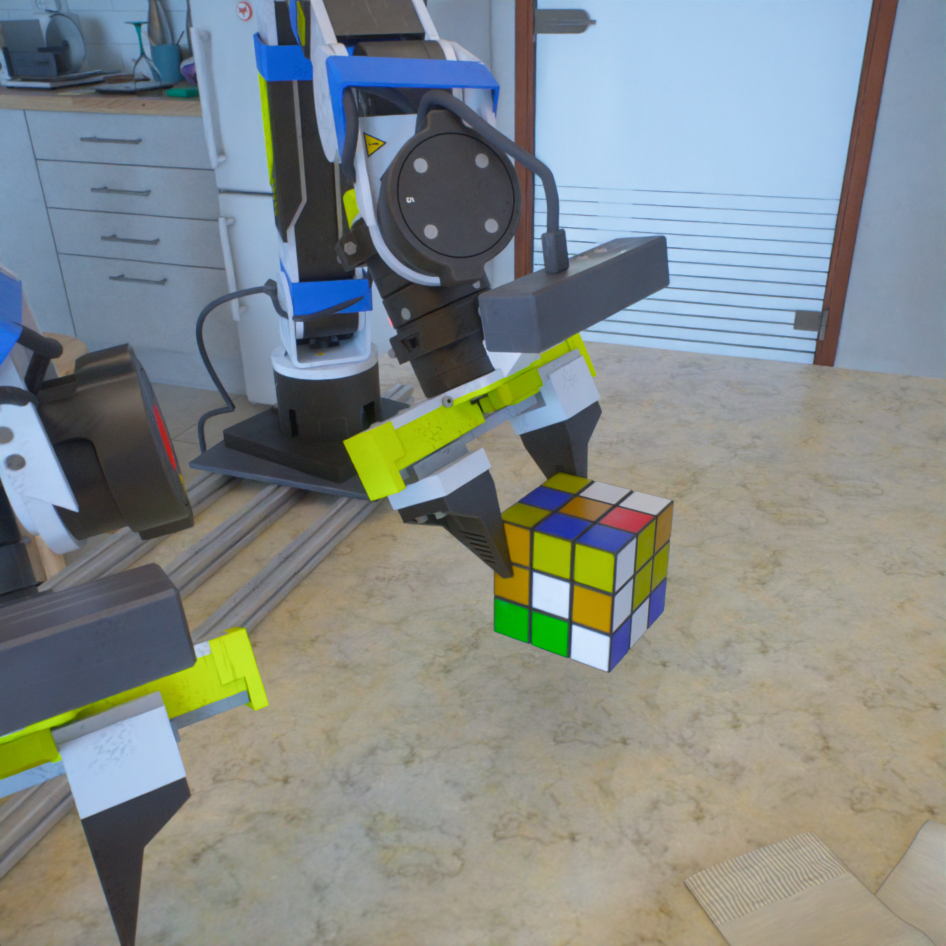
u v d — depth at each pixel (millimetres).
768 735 573
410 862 495
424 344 487
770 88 2702
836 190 2759
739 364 1116
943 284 2760
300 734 580
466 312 482
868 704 596
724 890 474
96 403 332
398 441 457
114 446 329
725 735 573
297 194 730
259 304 2839
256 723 589
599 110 2889
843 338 2925
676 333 3113
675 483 858
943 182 2645
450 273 425
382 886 483
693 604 692
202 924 466
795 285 2916
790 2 2593
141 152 2828
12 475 315
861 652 641
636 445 929
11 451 312
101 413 330
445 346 489
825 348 2943
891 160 2665
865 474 867
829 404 1008
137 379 338
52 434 326
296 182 724
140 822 350
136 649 277
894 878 478
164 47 3099
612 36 2785
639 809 524
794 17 2605
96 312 3165
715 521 797
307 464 823
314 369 818
